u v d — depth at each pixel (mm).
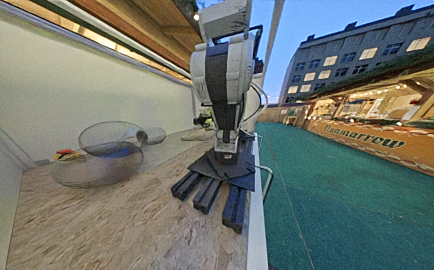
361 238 665
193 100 1284
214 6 100
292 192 1056
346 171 1424
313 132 4094
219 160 313
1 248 144
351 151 2155
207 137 851
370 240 654
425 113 1487
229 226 173
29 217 199
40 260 140
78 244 157
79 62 457
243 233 169
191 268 131
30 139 385
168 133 1019
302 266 546
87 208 217
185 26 962
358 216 806
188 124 1307
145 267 133
